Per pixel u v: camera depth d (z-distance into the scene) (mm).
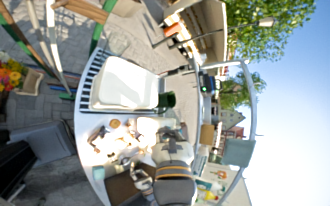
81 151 207
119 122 389
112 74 149
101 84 132
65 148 336
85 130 245
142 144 518
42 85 265
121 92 171
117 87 162
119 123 388
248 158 189
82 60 597
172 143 119
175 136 183
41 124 216
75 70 557
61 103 468
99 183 208
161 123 366
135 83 205
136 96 208
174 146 111
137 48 1341
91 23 458
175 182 55
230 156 255
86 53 610
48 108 339
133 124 471
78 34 407
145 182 218
